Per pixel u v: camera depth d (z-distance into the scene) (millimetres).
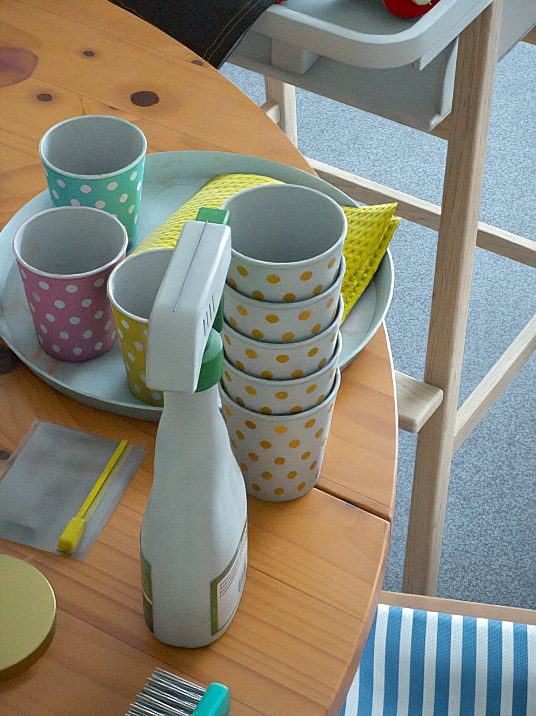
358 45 1444
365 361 1163
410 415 1764
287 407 1009
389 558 2049
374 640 1348
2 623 987
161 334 848
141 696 964
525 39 1886
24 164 1319
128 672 976
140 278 1120
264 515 1062
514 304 2380
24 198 1289
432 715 1312
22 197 1290
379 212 1229
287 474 1050
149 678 943
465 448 2181
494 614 1408
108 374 1147
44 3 1485
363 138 2657
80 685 969
